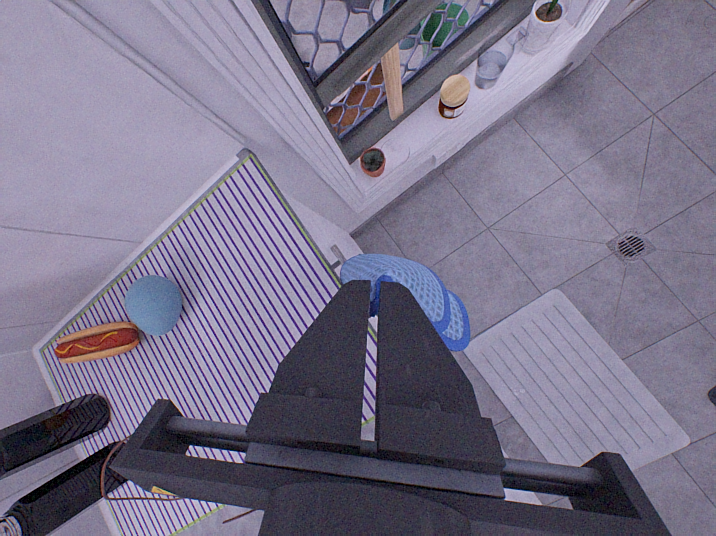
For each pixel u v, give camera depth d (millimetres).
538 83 816
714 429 804
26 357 429
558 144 914
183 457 77
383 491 59
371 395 298
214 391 351
